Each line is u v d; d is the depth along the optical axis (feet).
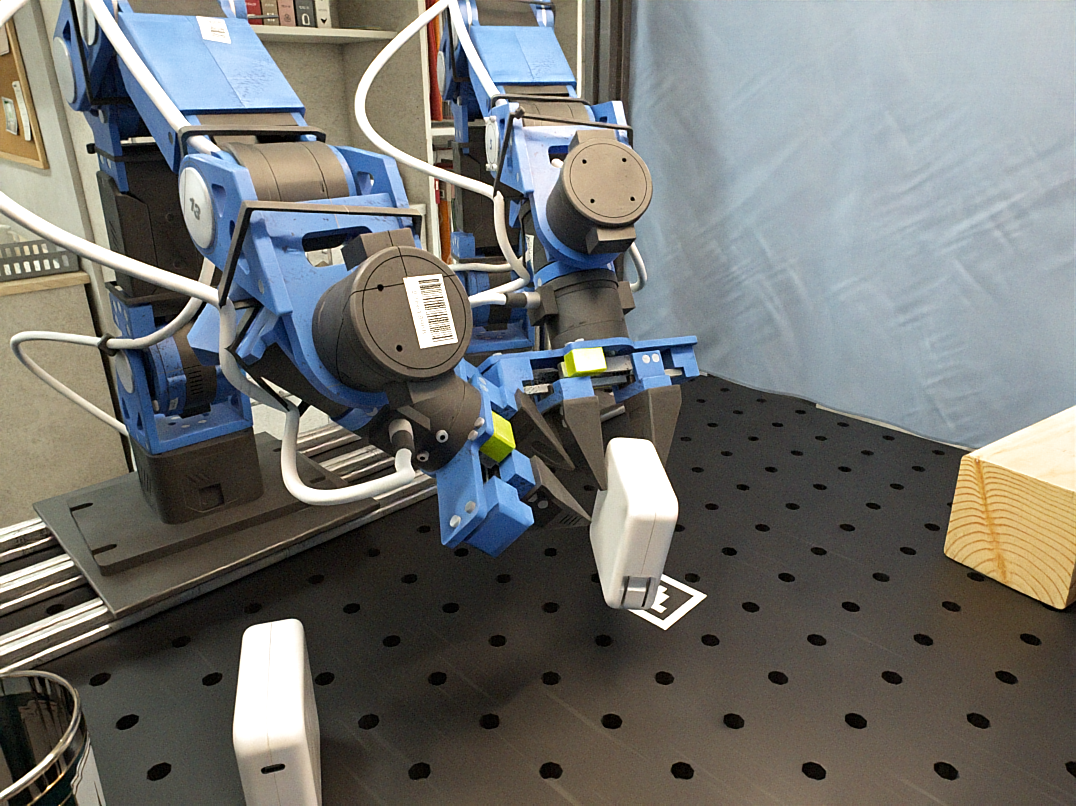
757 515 2.166
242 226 1.045
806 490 2.298
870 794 1.309
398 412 1.226
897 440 2.618
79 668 1.613
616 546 1.510
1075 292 2.245
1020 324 2.358
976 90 2.258
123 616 1.728
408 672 1.593
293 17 6.788
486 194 1.717
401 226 1.211
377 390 1.134
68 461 7.609
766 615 1.756
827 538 2.053
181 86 1.230
